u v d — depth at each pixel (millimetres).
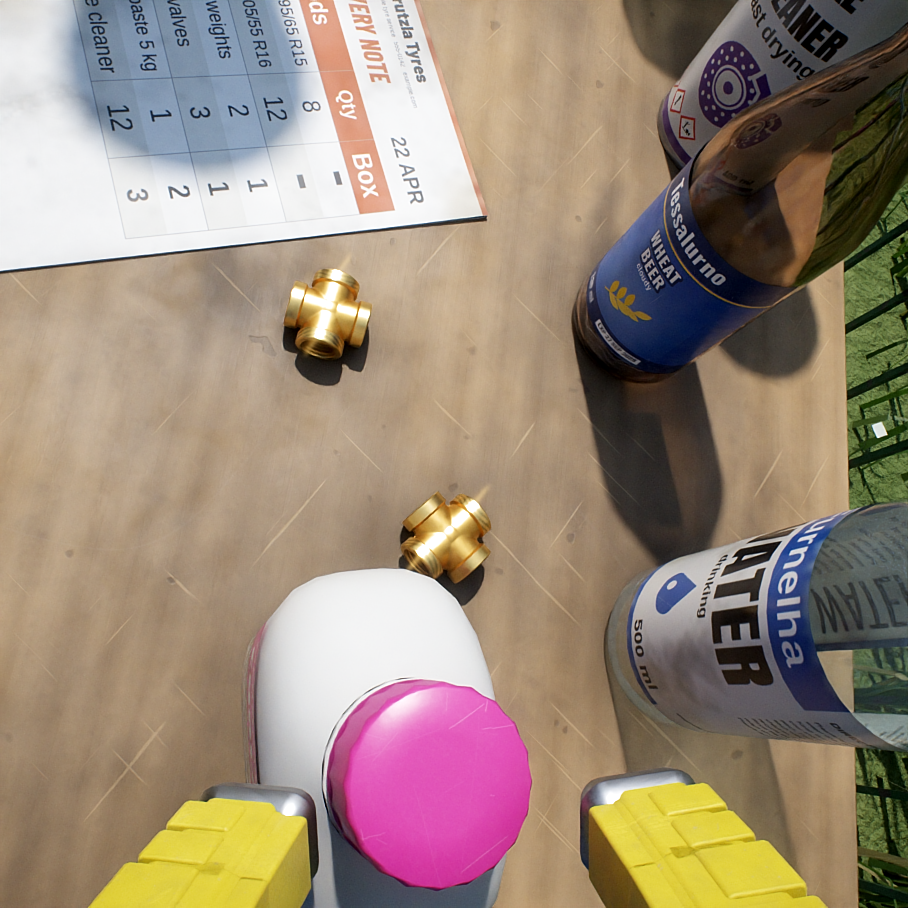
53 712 266
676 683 277
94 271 308
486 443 335
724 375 378
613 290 322
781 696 228
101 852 259
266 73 351
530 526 330
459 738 129
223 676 283
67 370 296
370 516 313
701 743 326
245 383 313
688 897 105
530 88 391
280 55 355
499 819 128
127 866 112
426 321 342
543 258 367
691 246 274
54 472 285
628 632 304
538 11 406
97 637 275
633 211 389
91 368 298
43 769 261
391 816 124
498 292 356
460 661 161
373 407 325
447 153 366
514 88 388
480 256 358
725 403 374
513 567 324
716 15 441
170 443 299
